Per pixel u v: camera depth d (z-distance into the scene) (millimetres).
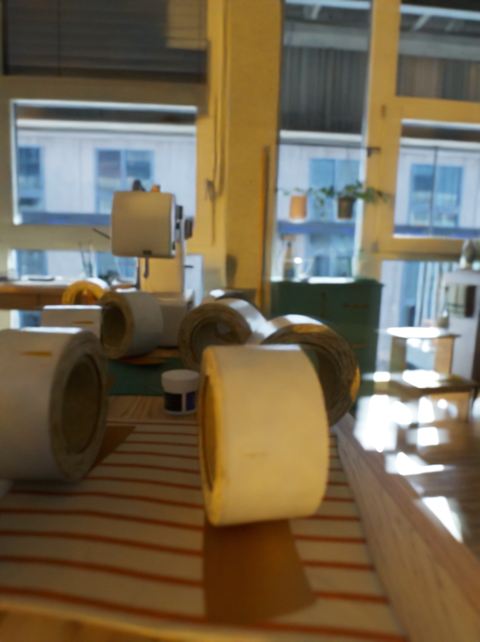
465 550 239
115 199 740
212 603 195
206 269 2773
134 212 737
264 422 217
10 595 196
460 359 2651
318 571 220
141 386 532
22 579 206
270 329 388
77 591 200
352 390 390
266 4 2300
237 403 218
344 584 210
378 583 211
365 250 2823
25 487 289
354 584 210
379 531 255
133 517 261
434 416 2494
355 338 2494
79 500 276
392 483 313
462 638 180
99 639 176
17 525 248
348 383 388
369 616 191
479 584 212
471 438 2182
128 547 234
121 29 2665
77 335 292
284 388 229
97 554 227
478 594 206
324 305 2404
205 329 564
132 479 307
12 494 279
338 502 284
